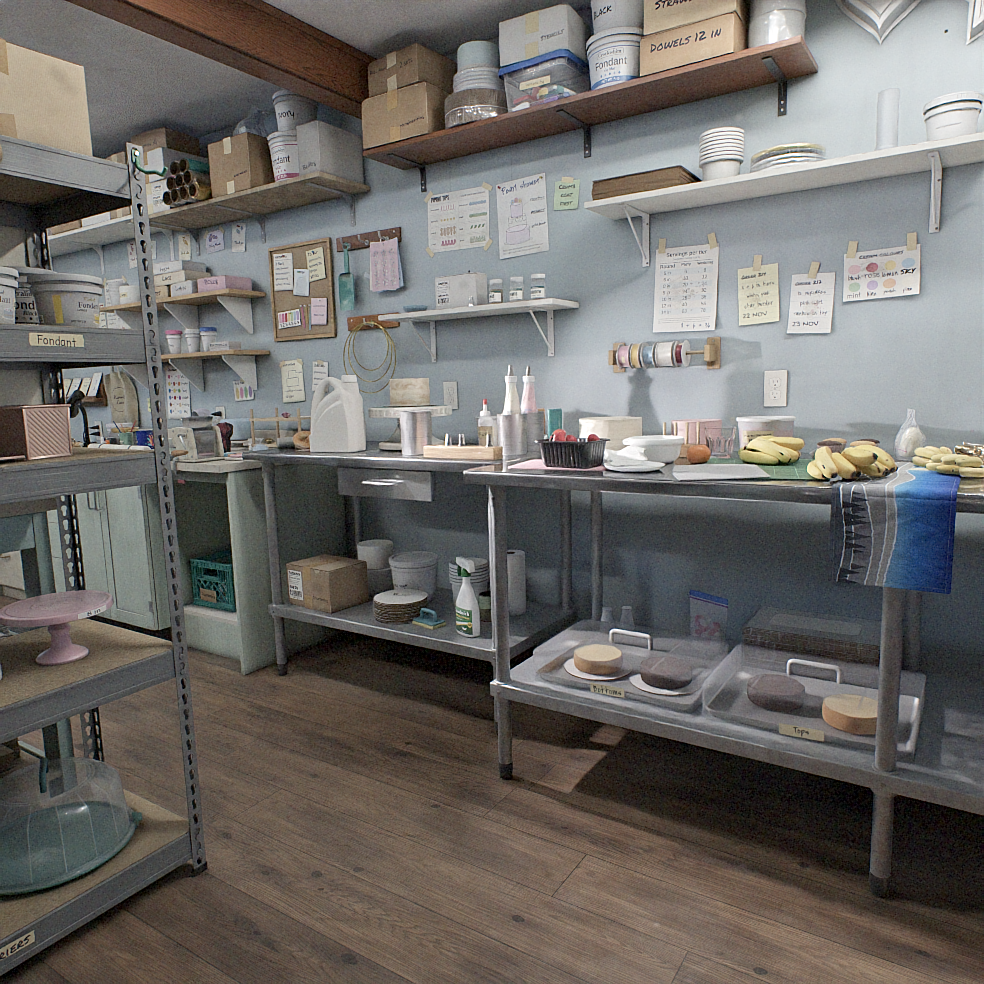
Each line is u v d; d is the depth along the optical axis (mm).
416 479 2492
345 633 3567
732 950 1522
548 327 2820
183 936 1607
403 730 2543
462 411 3097
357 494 2651
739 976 1456
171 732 2579
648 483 1783
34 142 1463
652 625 2754
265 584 3148
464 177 2941
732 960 1496
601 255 2671
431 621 2689
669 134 2483
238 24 2417
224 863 1852
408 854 1867
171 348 3851
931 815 1966
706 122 2413
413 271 3140
